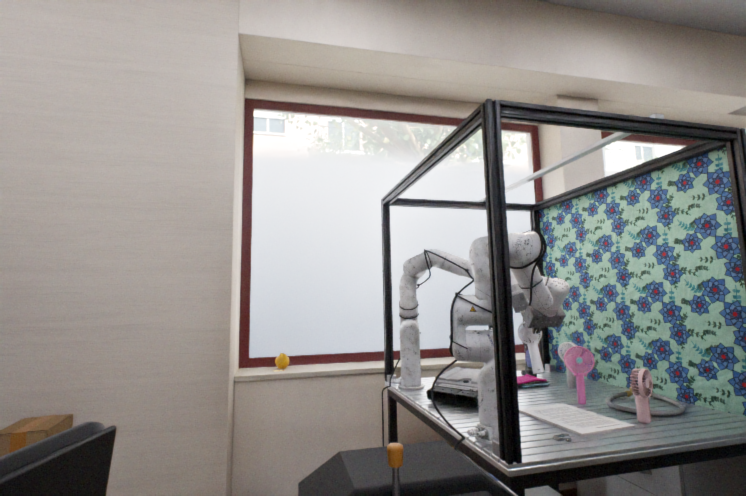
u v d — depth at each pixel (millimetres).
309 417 2310
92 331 1901
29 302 1858
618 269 1864
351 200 2811
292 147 2763
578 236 2109
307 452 2284
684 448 1141
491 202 1099
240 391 2245
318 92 2821
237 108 2256
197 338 2001
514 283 1745
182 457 1919
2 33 1977
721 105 3231
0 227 1870
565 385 1897
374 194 2856
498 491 693
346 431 2347
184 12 2196
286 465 2250
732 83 3098
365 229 2807
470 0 2639
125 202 2006
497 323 1062
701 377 1499
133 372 1918
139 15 2139
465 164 3055
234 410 2225
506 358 1041
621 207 1852
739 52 3160
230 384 2071
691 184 1544
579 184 2951
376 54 2471
